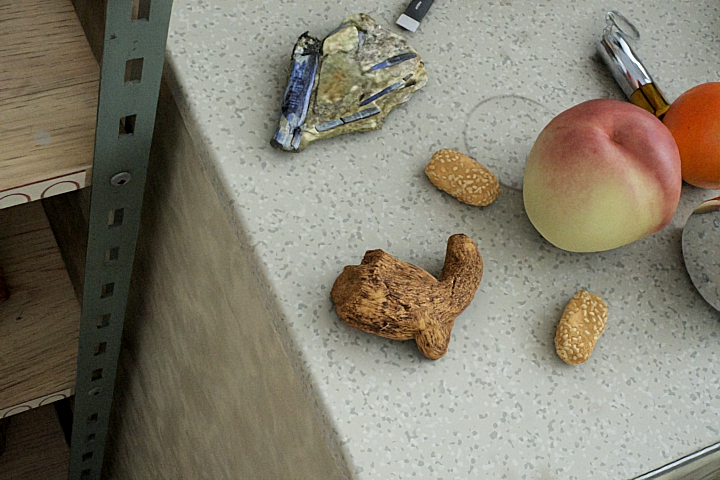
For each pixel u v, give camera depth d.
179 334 0.817
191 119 0.653
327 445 0.593
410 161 0.667
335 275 0.621
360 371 0.598
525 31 0.734
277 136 0.640
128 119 0.693
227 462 0.792
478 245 0.651
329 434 0.586
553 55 0.730
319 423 0.595
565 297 0.647
